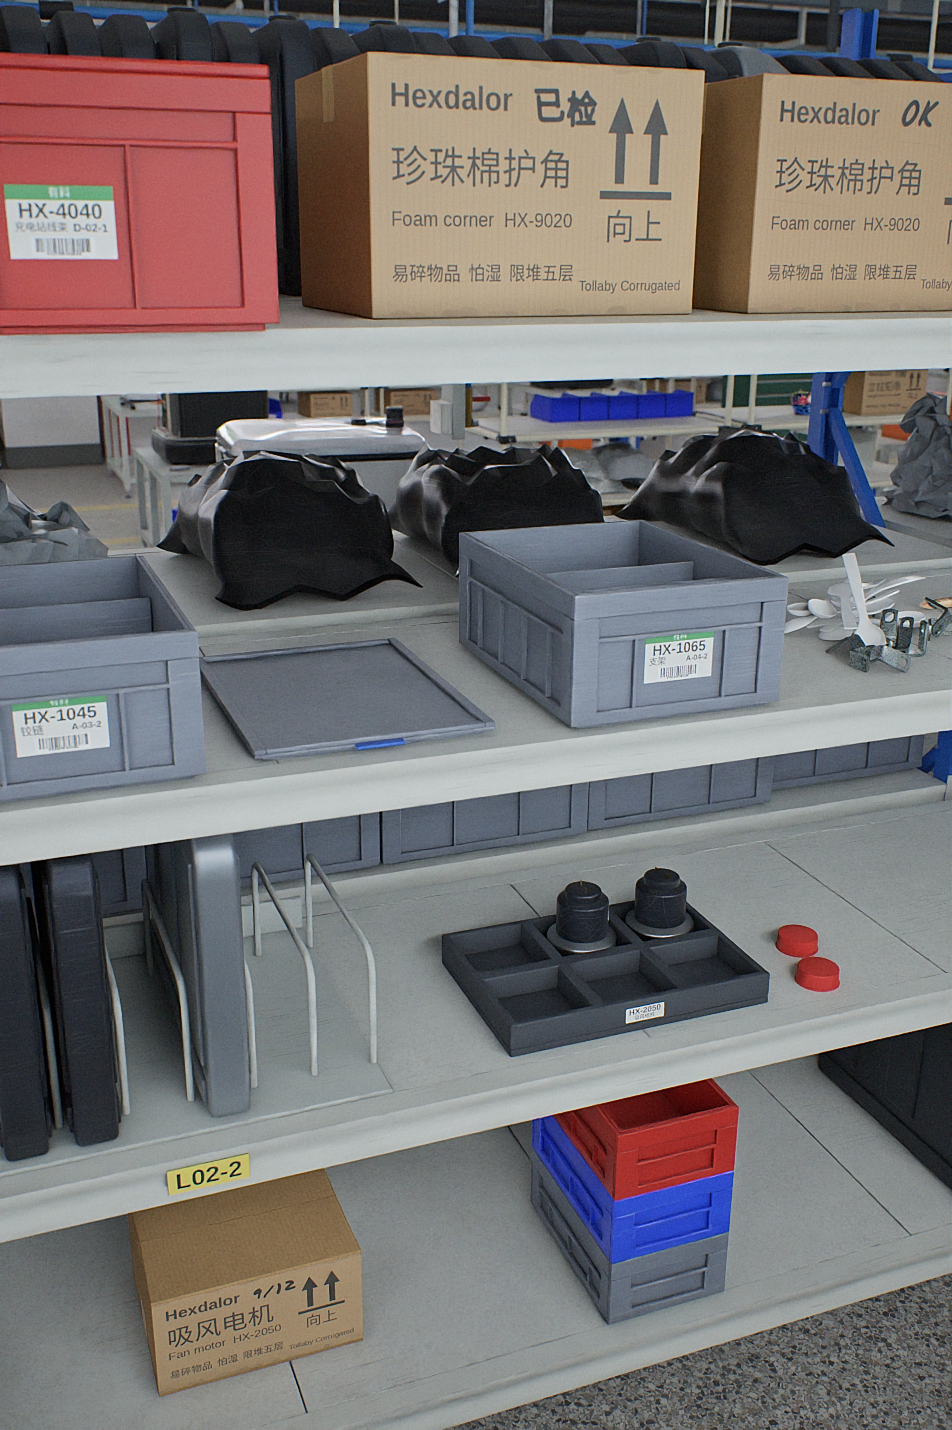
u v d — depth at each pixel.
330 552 2.333
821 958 2.099
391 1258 2.211
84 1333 2.055
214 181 1.314
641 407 6.808
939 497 2.998
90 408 10.873
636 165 1.644
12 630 1.684
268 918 2.193
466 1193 2.362
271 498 2.341
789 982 2.079
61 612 1.699
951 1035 2.326
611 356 1.557
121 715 1.490
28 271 1.285
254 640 2.089
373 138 1.523
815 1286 2.162
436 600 2.323
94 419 10.909
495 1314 2.097
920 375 7.085
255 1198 2.096
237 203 1.326
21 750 1.469
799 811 2.719
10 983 1.576
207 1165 1.686
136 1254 2.049
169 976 1.973
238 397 7.215
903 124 1.747
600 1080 1.880
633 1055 1.890
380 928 2.233
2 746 1.454
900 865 2.471
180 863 1.730
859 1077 2.593
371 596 2.348
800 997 2.039
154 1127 1.721
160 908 1.985
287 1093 1.791
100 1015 1.629
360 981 2.074
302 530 2.335
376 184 1.540
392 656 1.968
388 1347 2.034
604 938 2.098
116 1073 1.685
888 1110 2.512
